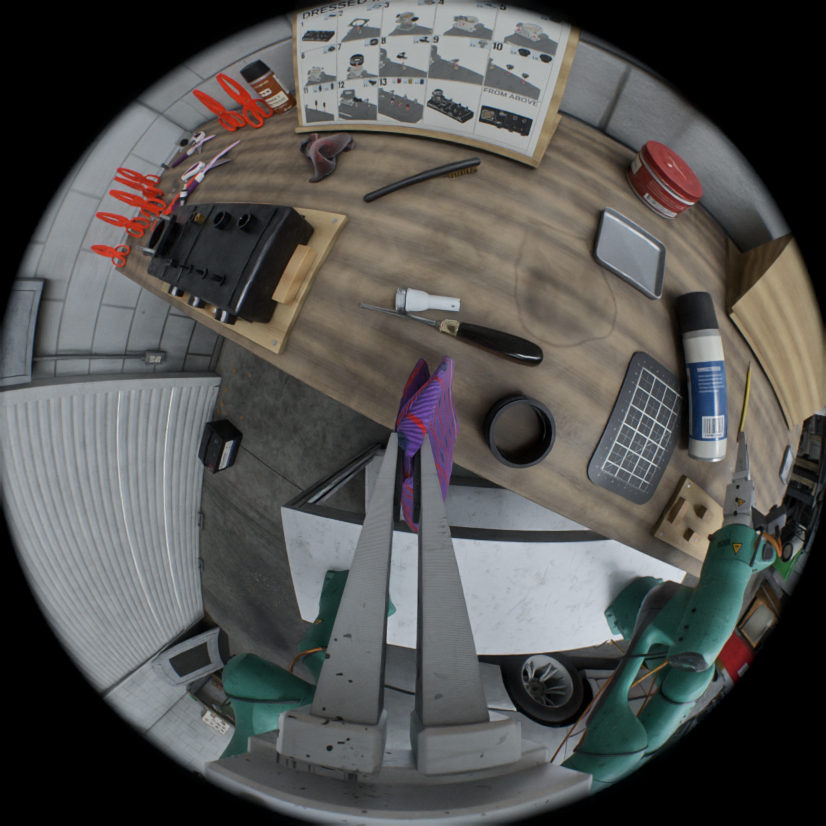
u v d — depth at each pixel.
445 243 0.287
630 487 0.273
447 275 0.291
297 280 0.299
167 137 0.294
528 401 0.252
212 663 1.927
